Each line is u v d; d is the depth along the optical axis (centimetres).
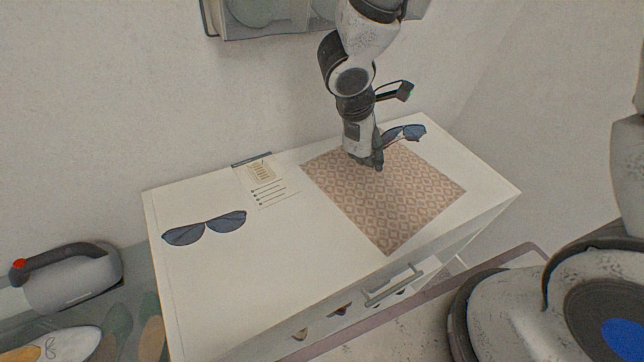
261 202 57.4
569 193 79.7
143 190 58.3
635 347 16.4
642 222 16.2
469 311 29.8
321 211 57.6
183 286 45.0
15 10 32.0
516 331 23.0
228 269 47.6
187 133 53.9
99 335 52.4
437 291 36.0
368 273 49.5
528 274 28.8
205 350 39.5
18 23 32.8
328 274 48.7
